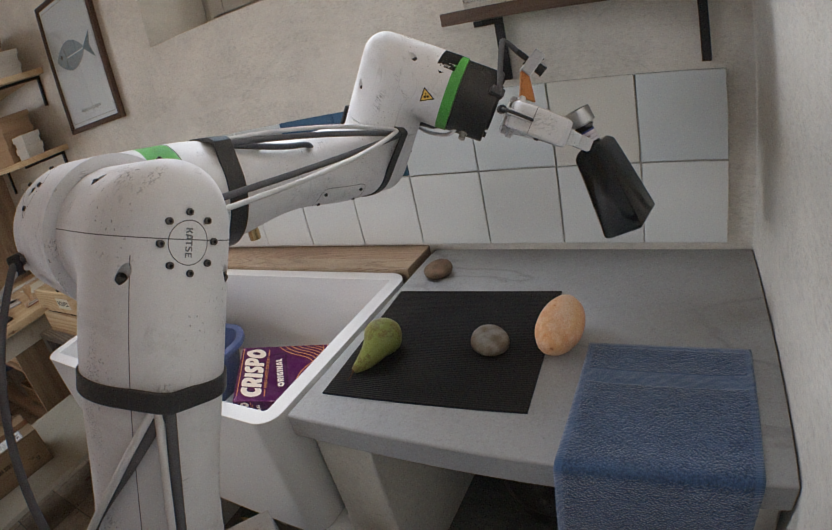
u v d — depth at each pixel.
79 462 1.664
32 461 1.614
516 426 0.596
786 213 0.562
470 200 1.024
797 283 0.506
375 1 0.921
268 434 0.705
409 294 0.951
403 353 0.782
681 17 0.722
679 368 0.608
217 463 0.342
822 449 0.369
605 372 0.637
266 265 1.218
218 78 1.161
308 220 1.228
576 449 0.532
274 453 0.721
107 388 0.280
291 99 1.102
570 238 0.970
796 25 0.440
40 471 1.624
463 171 1.002
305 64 1.047
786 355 0.546
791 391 0.507
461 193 1.025
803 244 0.481
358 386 0.728
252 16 1.044
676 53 0.751
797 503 0.422
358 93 0.681
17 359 1.998
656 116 0.802
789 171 0.537
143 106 1.317
